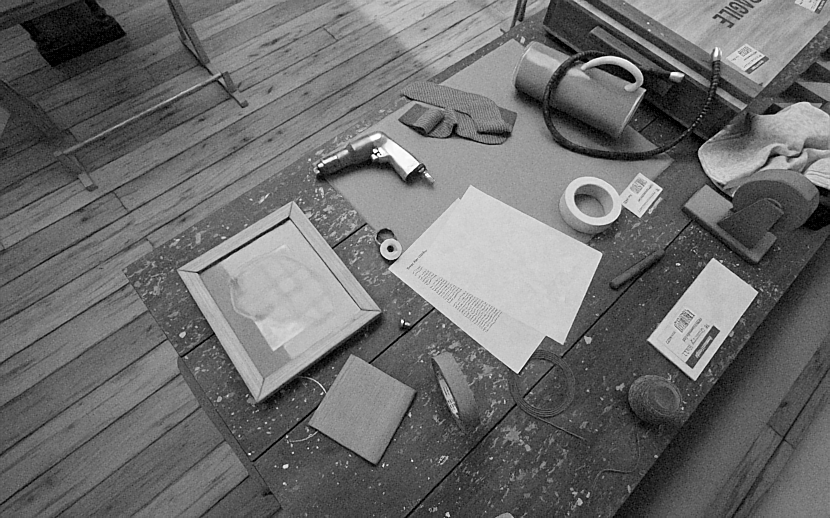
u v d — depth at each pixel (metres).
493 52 1.018
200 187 1.829
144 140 1.917
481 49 1.021
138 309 1.591
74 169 1.757
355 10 2.366
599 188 0.827
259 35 2.244
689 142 0.933
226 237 0.775
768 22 0.936
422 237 0.796
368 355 0.700
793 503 0.541
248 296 0.716
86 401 1.447
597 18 0.917
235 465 1.390
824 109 0.999
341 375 0.678
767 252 0.825
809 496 0.536
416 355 0.704
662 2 0.946
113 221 1.739
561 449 0.654
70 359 1.502
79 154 1.866
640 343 0.733
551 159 0.891
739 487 1.445
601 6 0.914
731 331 0.751
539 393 0.689
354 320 0.697
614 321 0.748
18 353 1.501
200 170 1.865
